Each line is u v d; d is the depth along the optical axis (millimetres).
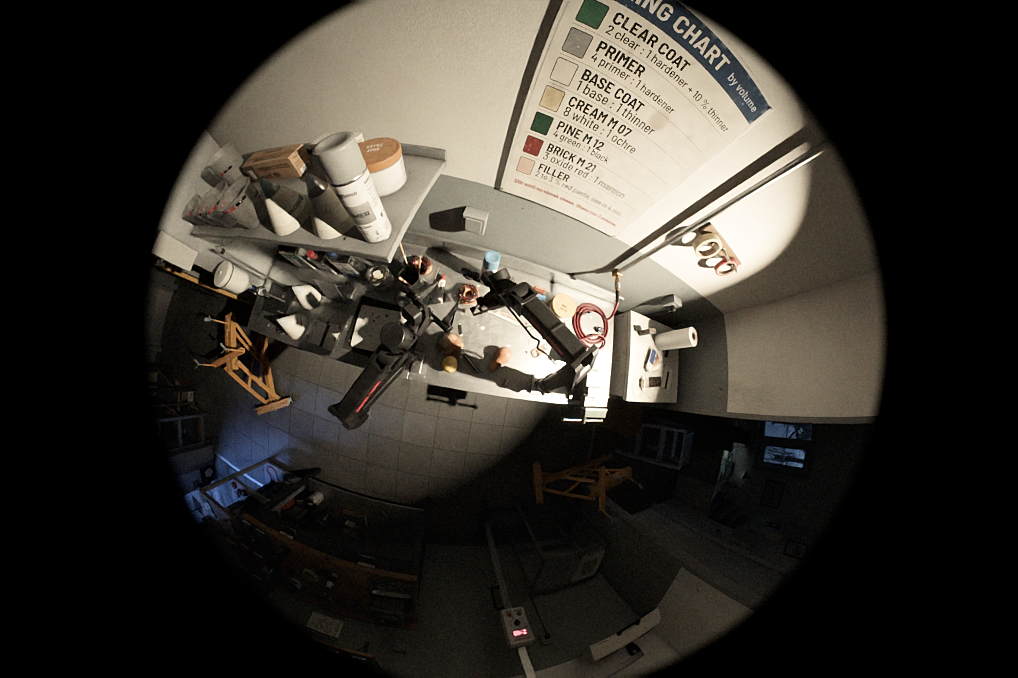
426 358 717
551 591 748
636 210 446
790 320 433
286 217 218
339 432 1176
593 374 809
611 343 989
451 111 262
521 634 284
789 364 417
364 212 227
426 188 359
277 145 199
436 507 1283
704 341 941
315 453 1050
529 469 1589
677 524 1388
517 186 462
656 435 2115
